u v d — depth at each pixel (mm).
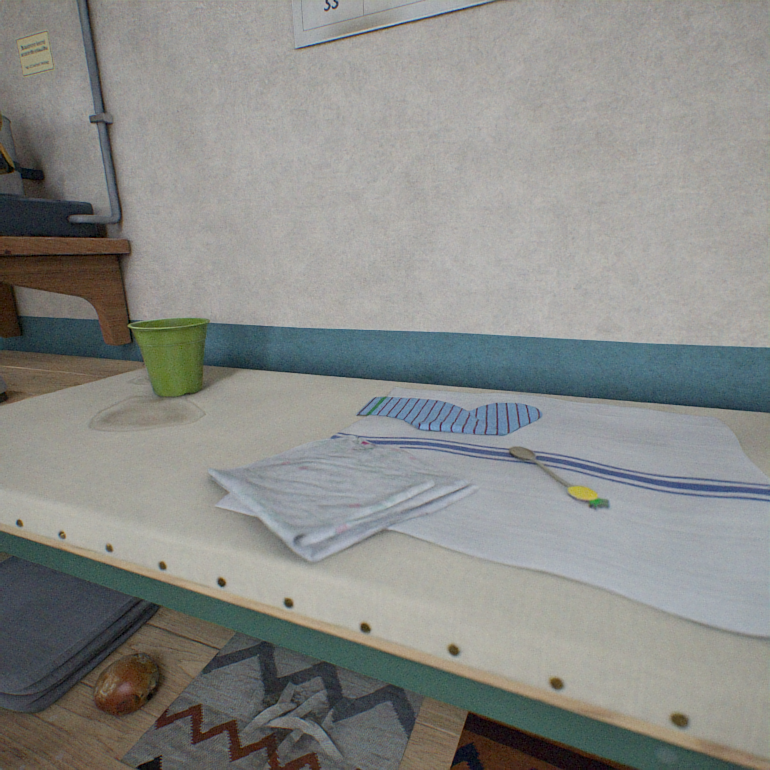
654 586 308
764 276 618
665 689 254
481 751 745
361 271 832
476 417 619
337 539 356
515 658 285
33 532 461
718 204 618
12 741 787
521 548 351
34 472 502
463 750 747
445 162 733
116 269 1031
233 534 381
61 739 787
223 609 459
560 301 719
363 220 807
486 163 711
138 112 929
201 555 373
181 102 887
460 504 414
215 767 732
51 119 1019
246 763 737
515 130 686
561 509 402
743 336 642
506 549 350
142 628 1016
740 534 361
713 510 395
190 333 734
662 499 414
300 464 479
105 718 821
